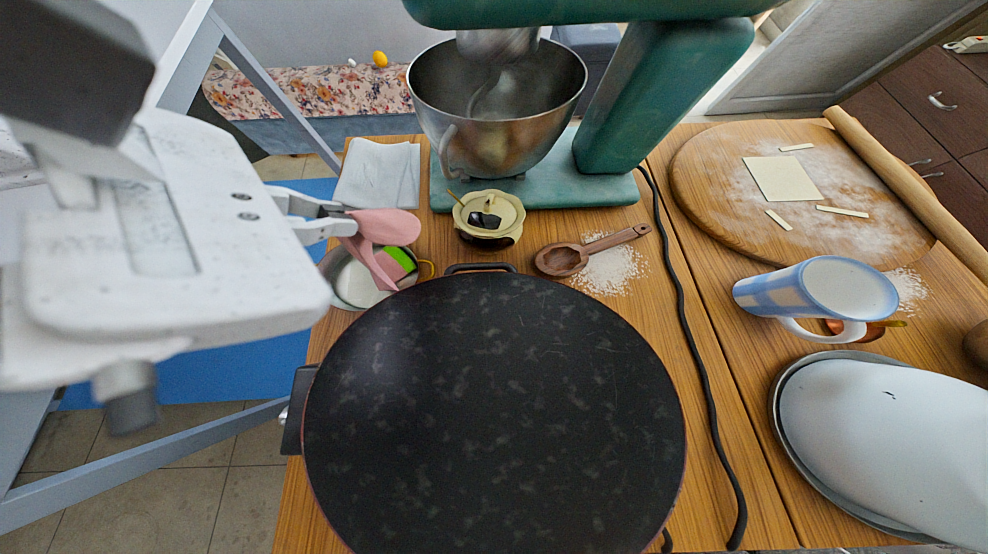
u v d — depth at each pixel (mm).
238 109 1153
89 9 65
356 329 263
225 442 969
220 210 115
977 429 211
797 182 388
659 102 255
